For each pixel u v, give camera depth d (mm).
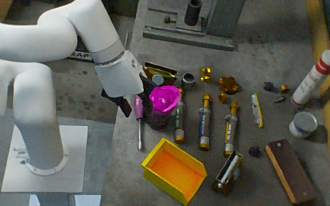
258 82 1368
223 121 1258
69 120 2208
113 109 2287
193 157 1173
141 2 1509
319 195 1162
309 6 1586
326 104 1309
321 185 1181
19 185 1099
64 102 2268
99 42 829
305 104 1337
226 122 1258
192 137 1210
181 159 1133
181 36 1401
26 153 1106
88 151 2120
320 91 1367
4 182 1098
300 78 1404
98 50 840
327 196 1164
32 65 941
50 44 752
